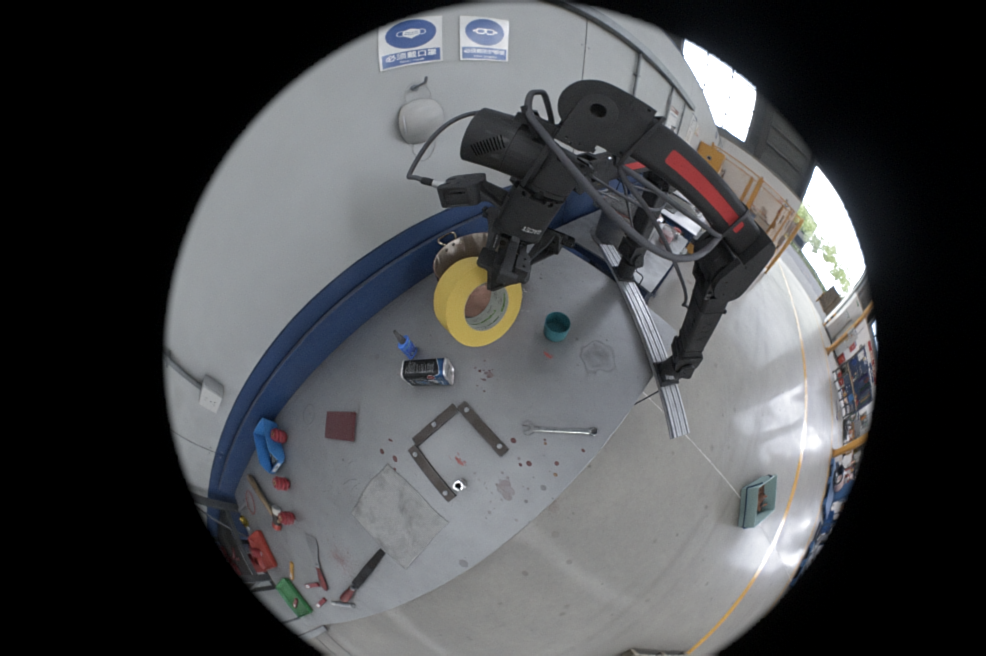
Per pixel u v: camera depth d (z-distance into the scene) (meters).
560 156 0.101
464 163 0.468
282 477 0.323
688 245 2.134
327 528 0.301
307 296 0.389
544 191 0.163
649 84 0.364
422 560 0.313
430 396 0.493
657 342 0.549
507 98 0.331
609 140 0.104
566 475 0.420
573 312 0.609
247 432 0.298
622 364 0.539
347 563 0.262
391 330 0.575
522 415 0.479
